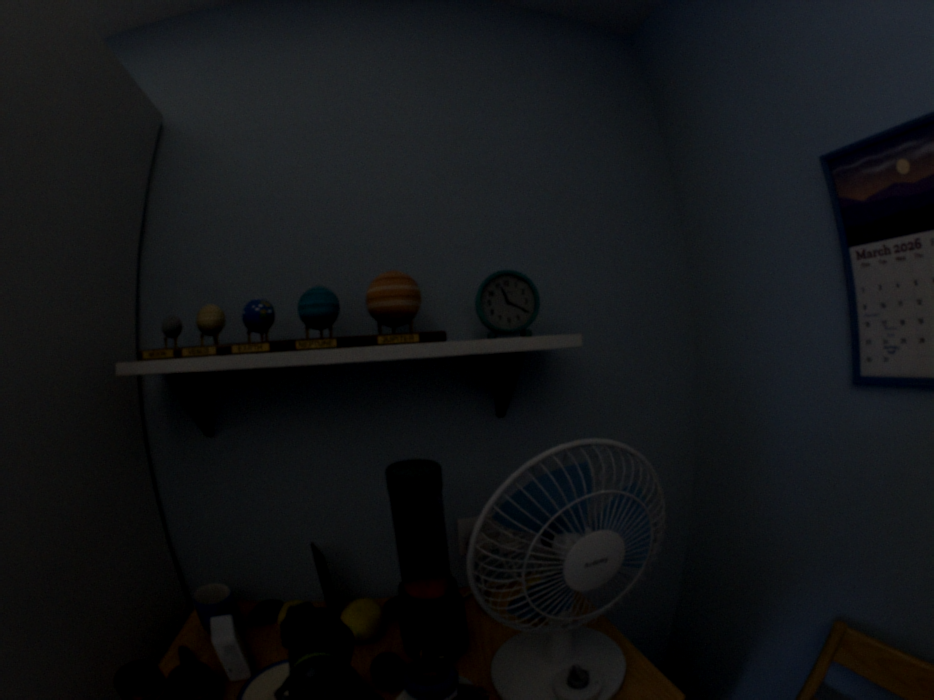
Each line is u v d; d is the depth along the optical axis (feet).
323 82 2.238
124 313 1.719
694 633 2.553
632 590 2.737
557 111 2.670
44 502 0.860
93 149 1.219
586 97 2.748
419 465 1.703
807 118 1.508
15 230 0.775
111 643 0.943
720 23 1.878
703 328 2.798
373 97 2.327
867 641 0.919
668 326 2.840
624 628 2.724
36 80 0.653
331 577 2.172
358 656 1.568
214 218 2.059
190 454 1.981
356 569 2.217
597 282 2.684
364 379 2.285
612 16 2.683
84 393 1.294
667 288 2.850
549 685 1.251
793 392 1.939
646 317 2.785
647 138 2.886
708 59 2.138
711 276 2.657
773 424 2.099
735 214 2.315
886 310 1.234
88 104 1.069
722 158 2.319
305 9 2.185
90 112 1.106
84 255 1.297
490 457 2.459
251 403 2.106
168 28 1.867
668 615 2.857
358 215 2.297
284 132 2.175
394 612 1.956
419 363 2.368
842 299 1.541
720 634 2.244
